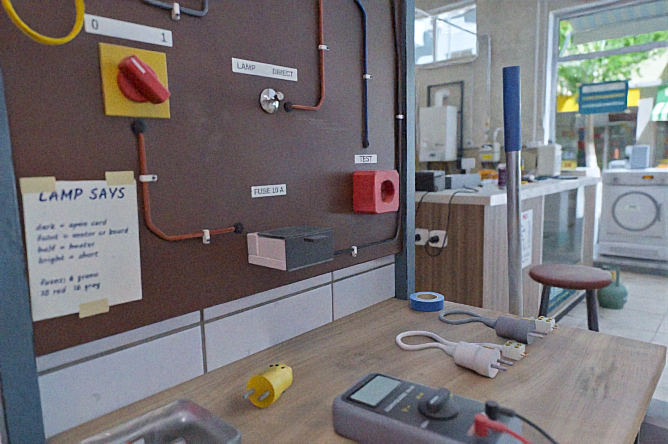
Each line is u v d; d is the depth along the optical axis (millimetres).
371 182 737
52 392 477
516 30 5569
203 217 558
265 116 617
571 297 3213
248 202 607
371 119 787
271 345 697
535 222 2550
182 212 537
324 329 753
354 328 754
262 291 636
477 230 2081
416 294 869
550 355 635
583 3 5064
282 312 709
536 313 2679
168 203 523
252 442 455
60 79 433
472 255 2112
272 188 635
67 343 455
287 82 641
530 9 5435
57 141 435
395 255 902
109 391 520
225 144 574
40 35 395
